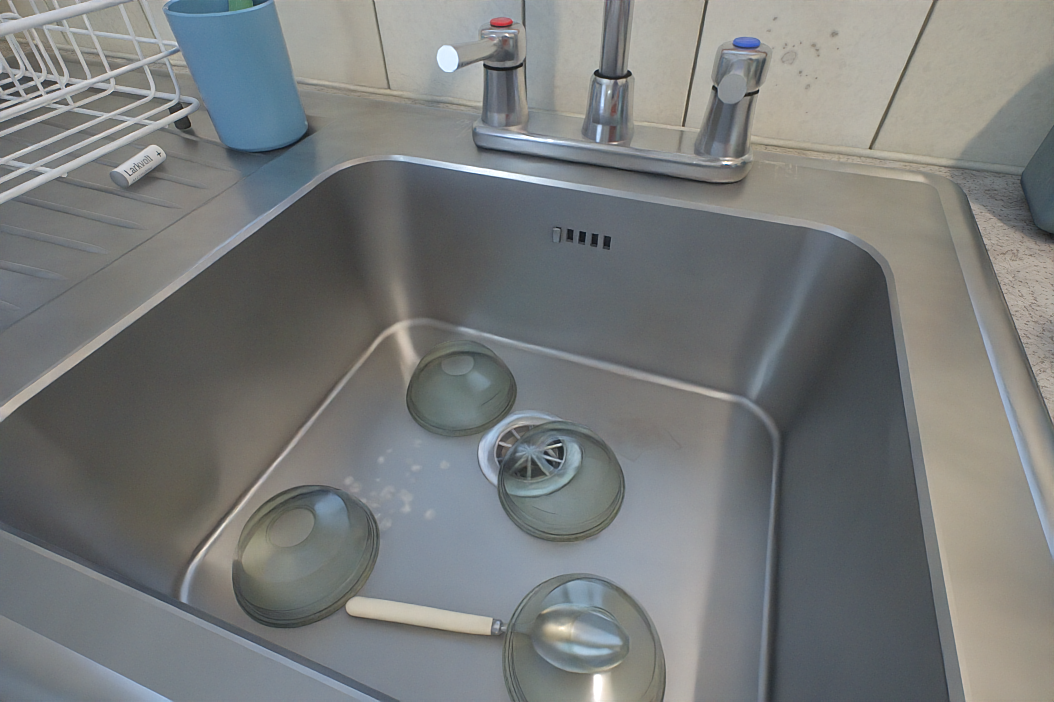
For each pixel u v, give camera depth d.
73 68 0.641
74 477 0.310
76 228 0.407
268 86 0.461
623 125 0.432
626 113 0.428
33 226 0.410
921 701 0.196
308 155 0.473
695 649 0.350
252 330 0.409
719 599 0.371
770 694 0.327
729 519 0.413
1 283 0.360
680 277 0.445
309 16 0.559
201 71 0.444
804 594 0.322
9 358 0.299
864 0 0.400
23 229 0.403
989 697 0.180
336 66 0.585
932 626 0.201
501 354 0.542
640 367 0.517
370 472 0.447
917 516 0.231
